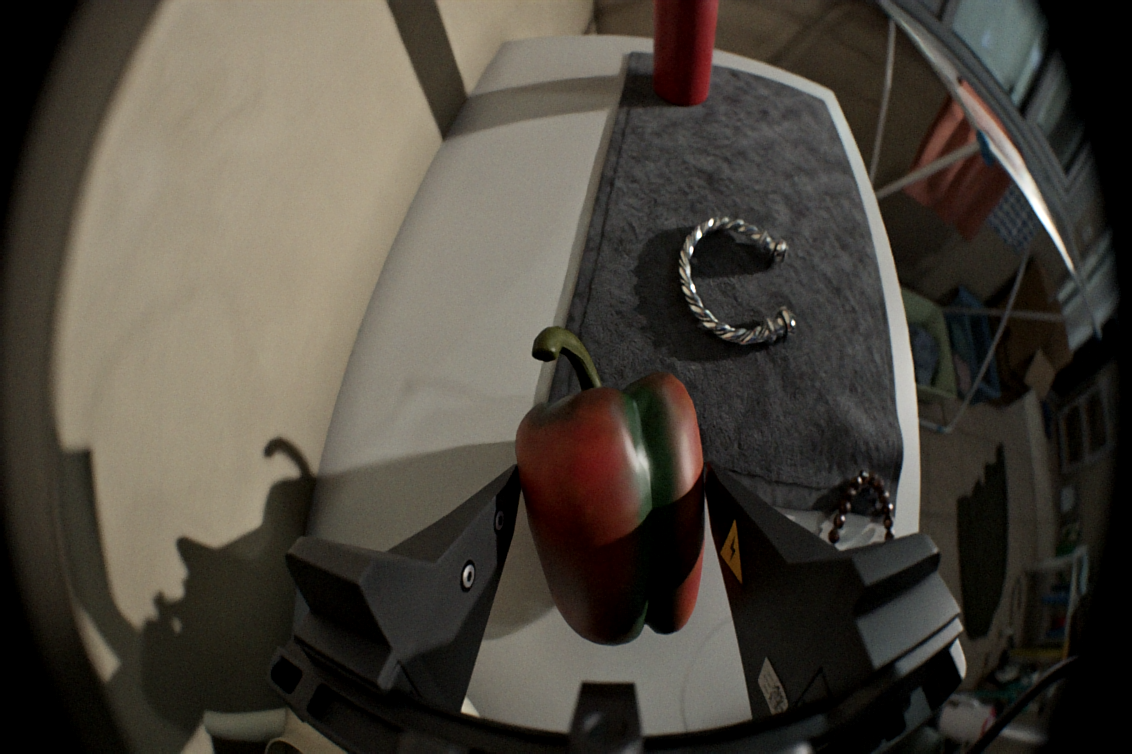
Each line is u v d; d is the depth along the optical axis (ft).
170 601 0.241
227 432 0.408
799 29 1.669
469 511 0.314
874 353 0.506
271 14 0.280
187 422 0.319
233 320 0.403
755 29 1.898
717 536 0.328
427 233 0.796
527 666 0.480
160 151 0.182
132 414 0.205
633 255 0.664
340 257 0.645
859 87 1.711
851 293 0.554
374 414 0.668
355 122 0.582
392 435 0.646
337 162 0.569
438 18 0.717
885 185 2.279
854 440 0.457
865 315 0.533
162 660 0.185
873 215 0.604
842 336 0.533
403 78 0.680
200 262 0.314
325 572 0.167
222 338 0.383
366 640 0.183
